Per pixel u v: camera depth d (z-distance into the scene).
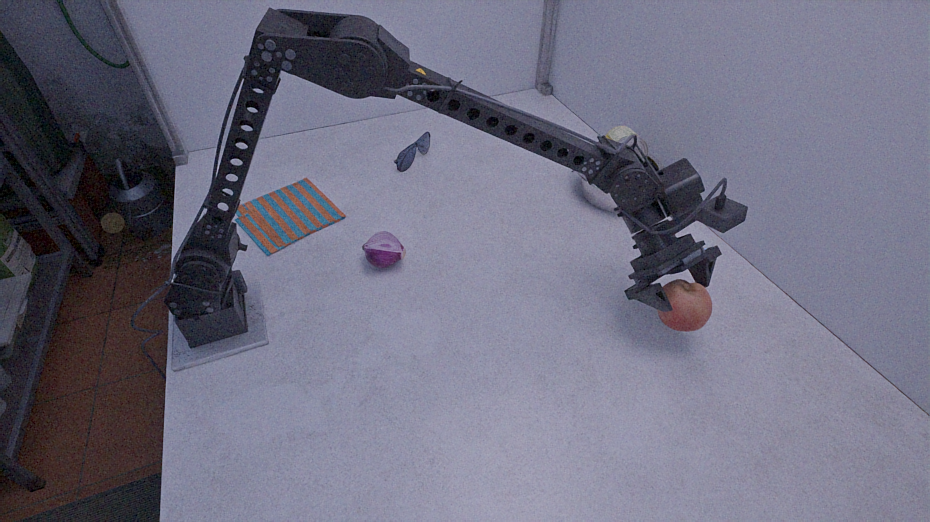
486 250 0.970
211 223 0.660
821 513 0.619
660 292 0.716
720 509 0.622
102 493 1.288
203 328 0.764
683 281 0.746
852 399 0.736
